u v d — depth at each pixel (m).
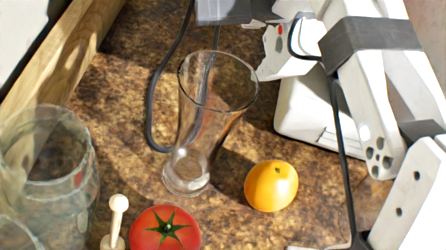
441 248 0.174
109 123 0.454
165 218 0.343
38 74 0.368
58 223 0.368
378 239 0.178
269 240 0.385
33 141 0.386
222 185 0.422
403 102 0.357
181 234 0.334
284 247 0.381
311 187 0.432
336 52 0.223
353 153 0.439
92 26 0.473
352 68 0.212
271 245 0.381
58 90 0.420
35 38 0.414
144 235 0.331
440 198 0.153
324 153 0.465
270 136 0.472
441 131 0.187
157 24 0.572
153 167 0.425
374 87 0.198
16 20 0.361
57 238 0.357
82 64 0.477
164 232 0.337
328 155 0.464
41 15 0.413
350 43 0.214
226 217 0.398
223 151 0.450
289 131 0.445
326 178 0.442
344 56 0.217
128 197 0.398
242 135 0.468
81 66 0.476
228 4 0.280
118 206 0.276
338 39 0.223
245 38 0.579
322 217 0.408
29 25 0.391
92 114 0.458
